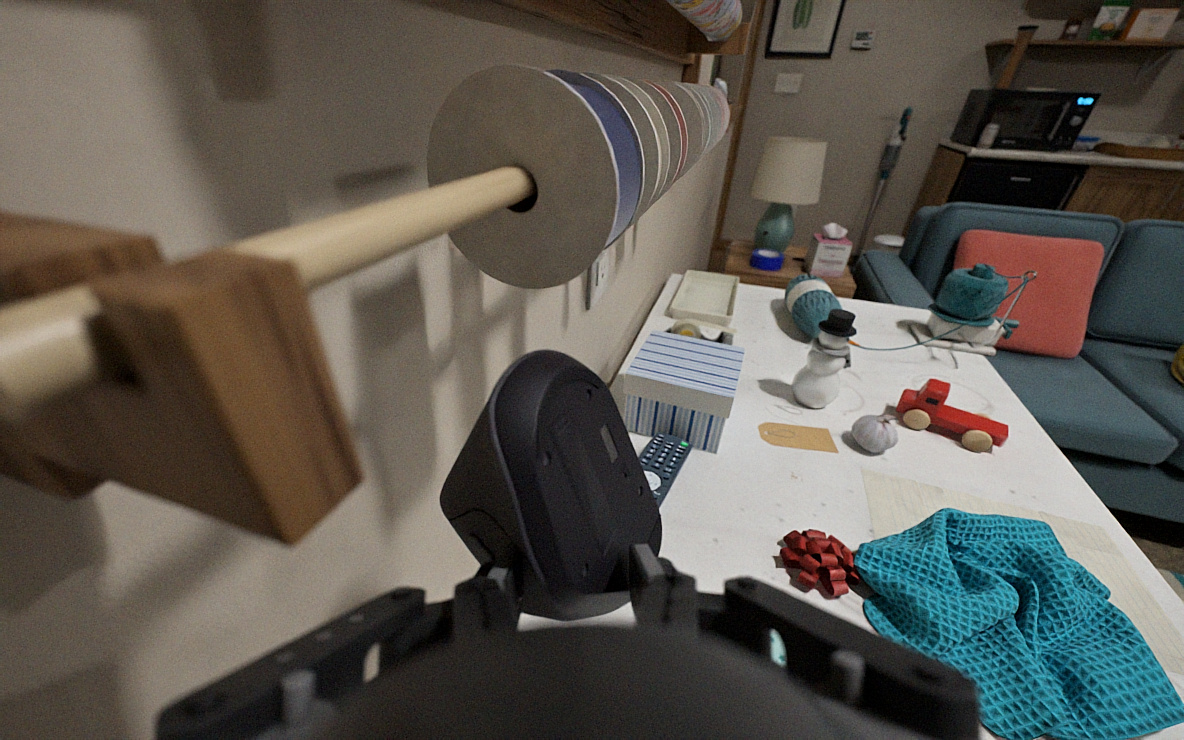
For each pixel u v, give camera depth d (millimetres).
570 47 356
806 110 3233
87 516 126
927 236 1723
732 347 625
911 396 635
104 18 109
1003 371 1451
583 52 381
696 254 1922
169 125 125
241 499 69
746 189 3606
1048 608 388
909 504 514
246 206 149
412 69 205
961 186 2706
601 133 147
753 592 117
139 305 52
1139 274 1528
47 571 120
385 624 106
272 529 71
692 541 463
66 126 107
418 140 218
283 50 150
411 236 108
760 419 640
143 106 119
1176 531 1475
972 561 411
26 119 101
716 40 691
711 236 2701
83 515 125
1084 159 2467
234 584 173
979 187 2681
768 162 1695
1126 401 1329
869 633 94
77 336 56
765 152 1714
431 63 216
